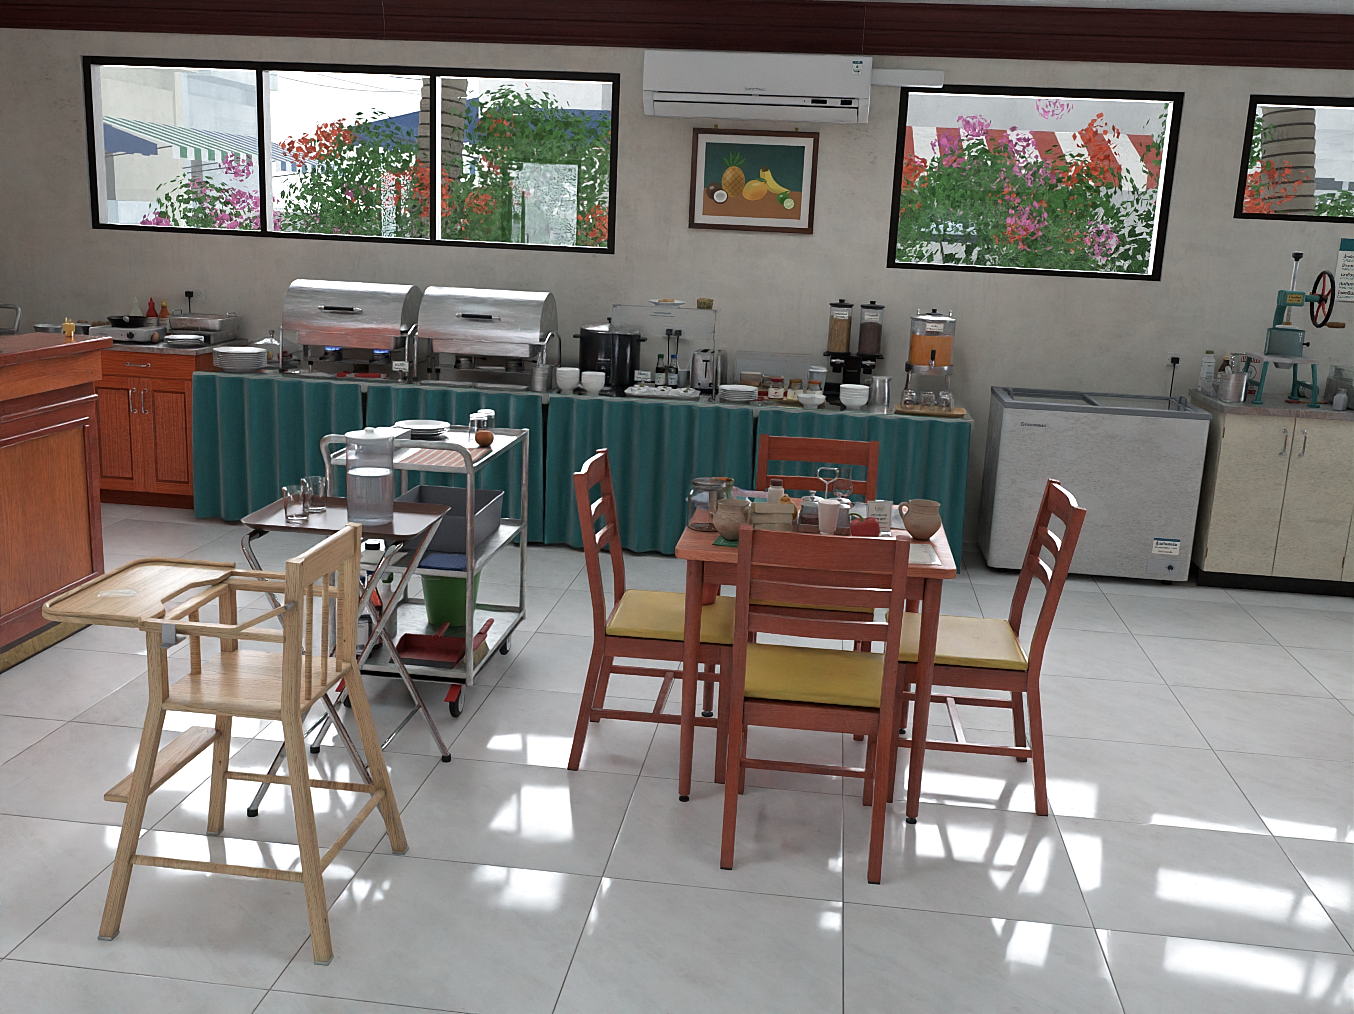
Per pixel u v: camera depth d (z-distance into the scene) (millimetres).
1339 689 4768
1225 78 6080
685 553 3414
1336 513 5876
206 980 2700
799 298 6554
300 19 6545
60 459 4550
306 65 6628
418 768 3754
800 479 4375
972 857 3374
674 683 4523
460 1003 2661
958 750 3620
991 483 6187
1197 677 4828
